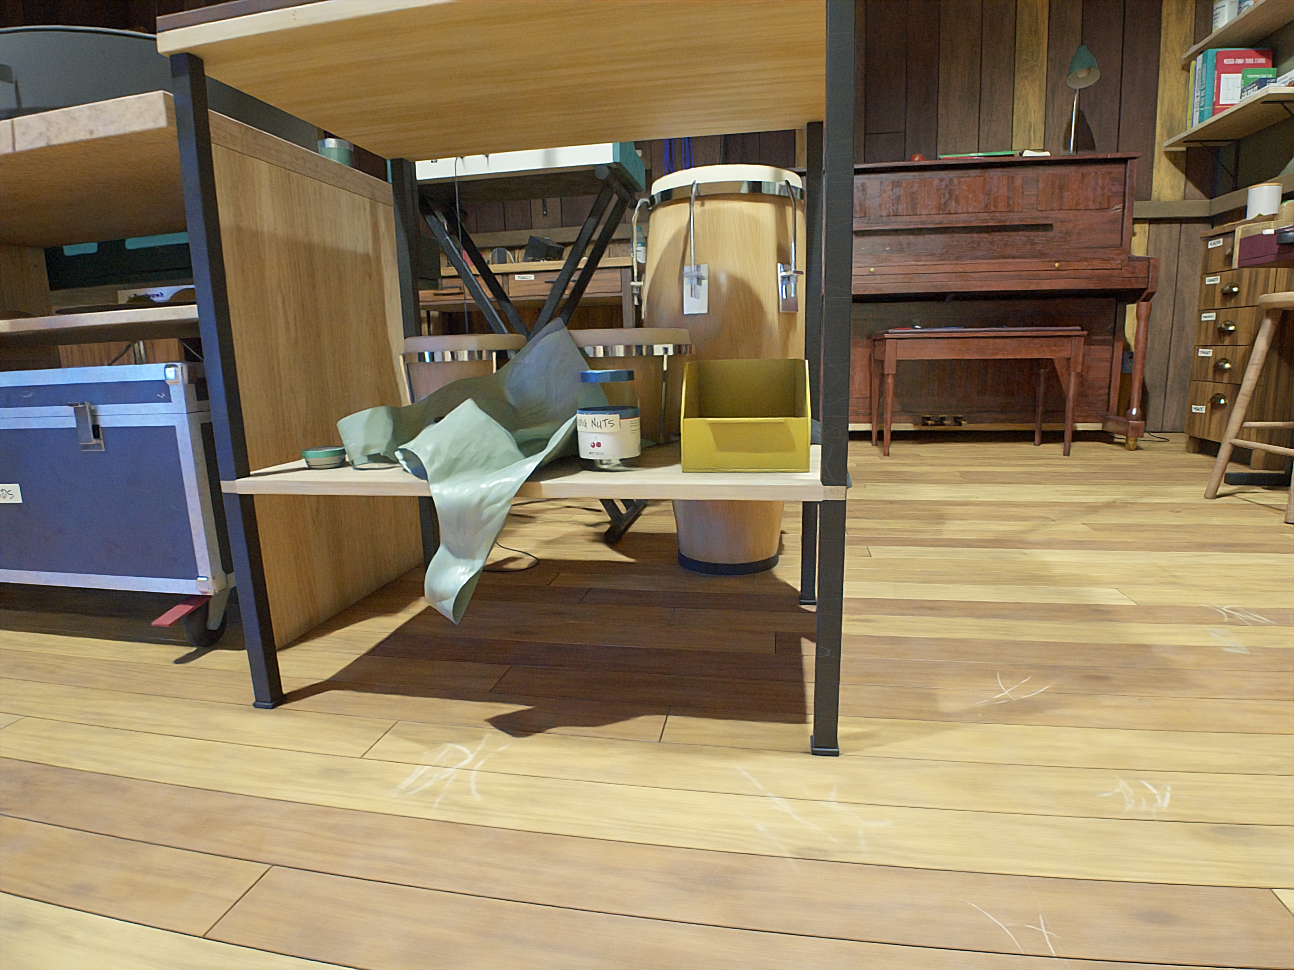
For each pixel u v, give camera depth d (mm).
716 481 711
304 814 657
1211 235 2459
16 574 1068
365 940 508
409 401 1030
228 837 623
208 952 494
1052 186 2840
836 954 488
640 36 735
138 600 1277
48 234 1409
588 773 720
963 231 2939
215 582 999
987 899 531
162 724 826
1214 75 2683
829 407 667
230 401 793
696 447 760
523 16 681
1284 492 1932
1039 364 2891
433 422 868
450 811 661
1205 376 2535
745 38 745
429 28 697
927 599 1192
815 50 778
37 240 1463
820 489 685
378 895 554
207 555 987
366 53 748
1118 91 3062
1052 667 920
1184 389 3263
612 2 658
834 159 622
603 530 1723
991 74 3146
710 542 1346
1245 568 1287
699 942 503
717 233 1181
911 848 593
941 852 586
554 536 1677
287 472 846
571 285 3079
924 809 644
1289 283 2157
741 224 1176
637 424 792
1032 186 2858
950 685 883
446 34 712
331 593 1178
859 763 723
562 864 588
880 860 580
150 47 911
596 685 915
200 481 973
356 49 736
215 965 483
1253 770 671
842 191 626
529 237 3410
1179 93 3014
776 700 862
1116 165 2784
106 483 998
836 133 617
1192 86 2841
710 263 1189
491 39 729
